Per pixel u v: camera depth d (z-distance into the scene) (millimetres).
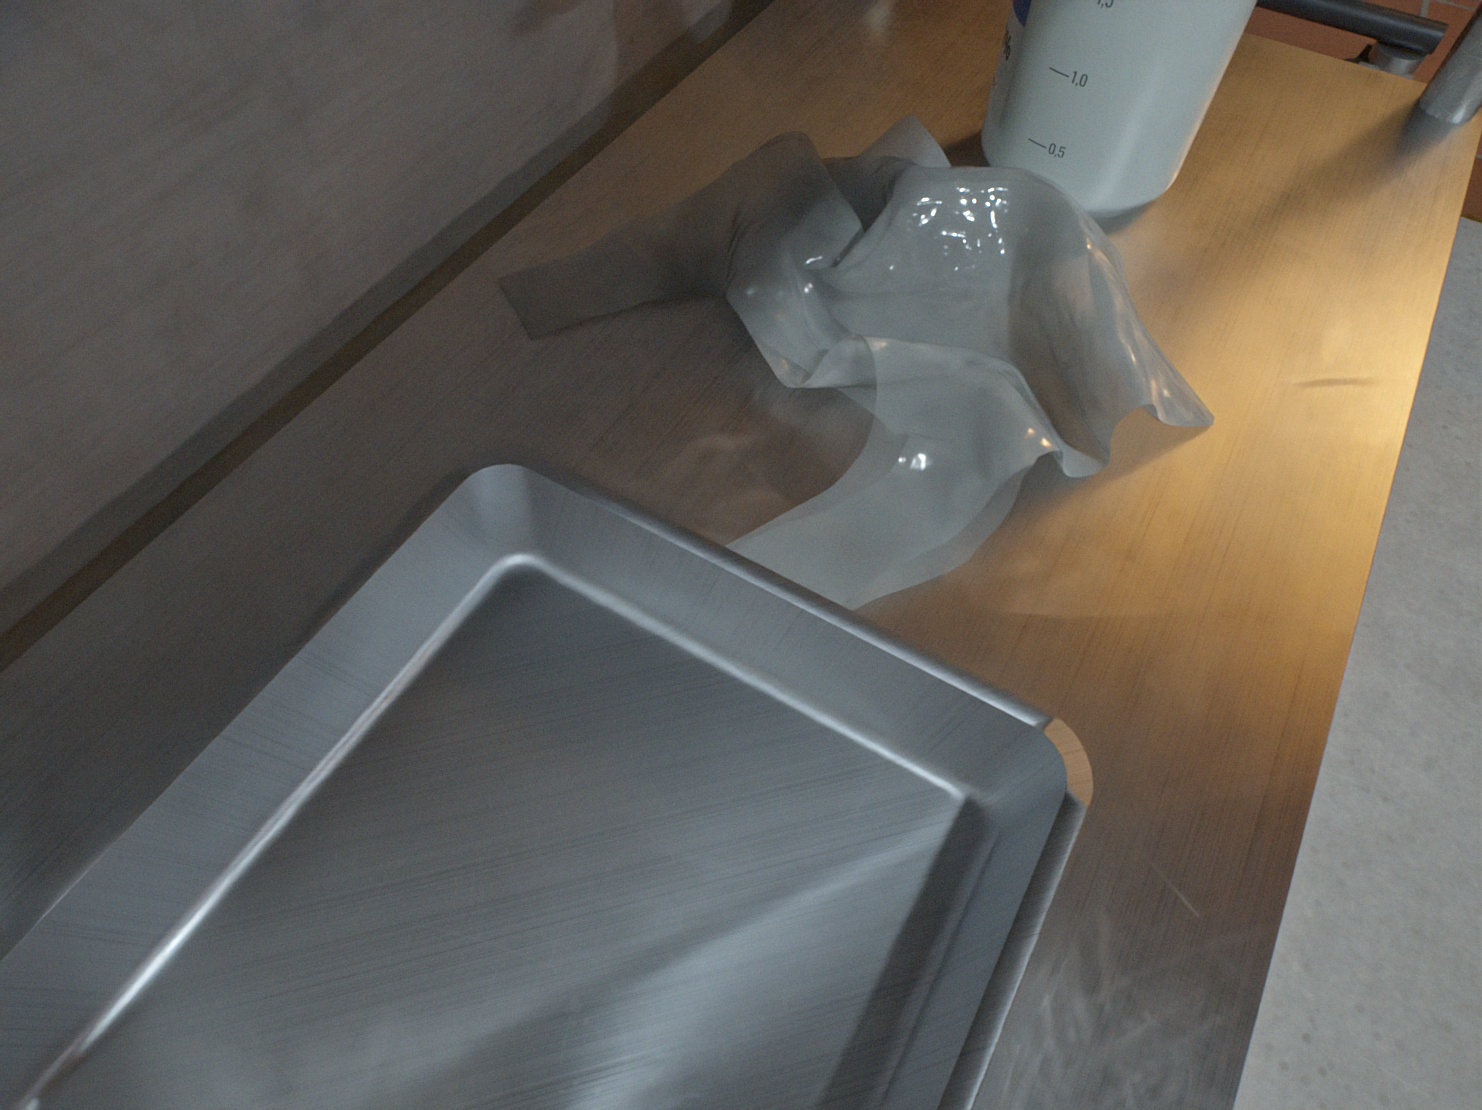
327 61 443
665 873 352
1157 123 518
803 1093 313
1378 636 602
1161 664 408
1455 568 633
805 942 340
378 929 339
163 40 374
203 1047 317
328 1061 315
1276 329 526
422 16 479
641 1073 315
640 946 338
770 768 376
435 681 393
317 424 472
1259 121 639
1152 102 507
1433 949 497
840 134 620
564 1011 325
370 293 531
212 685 392
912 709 363
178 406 454
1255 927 348
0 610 420
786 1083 315
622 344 508
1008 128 557
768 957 336
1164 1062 322
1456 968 492
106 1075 312
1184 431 482
